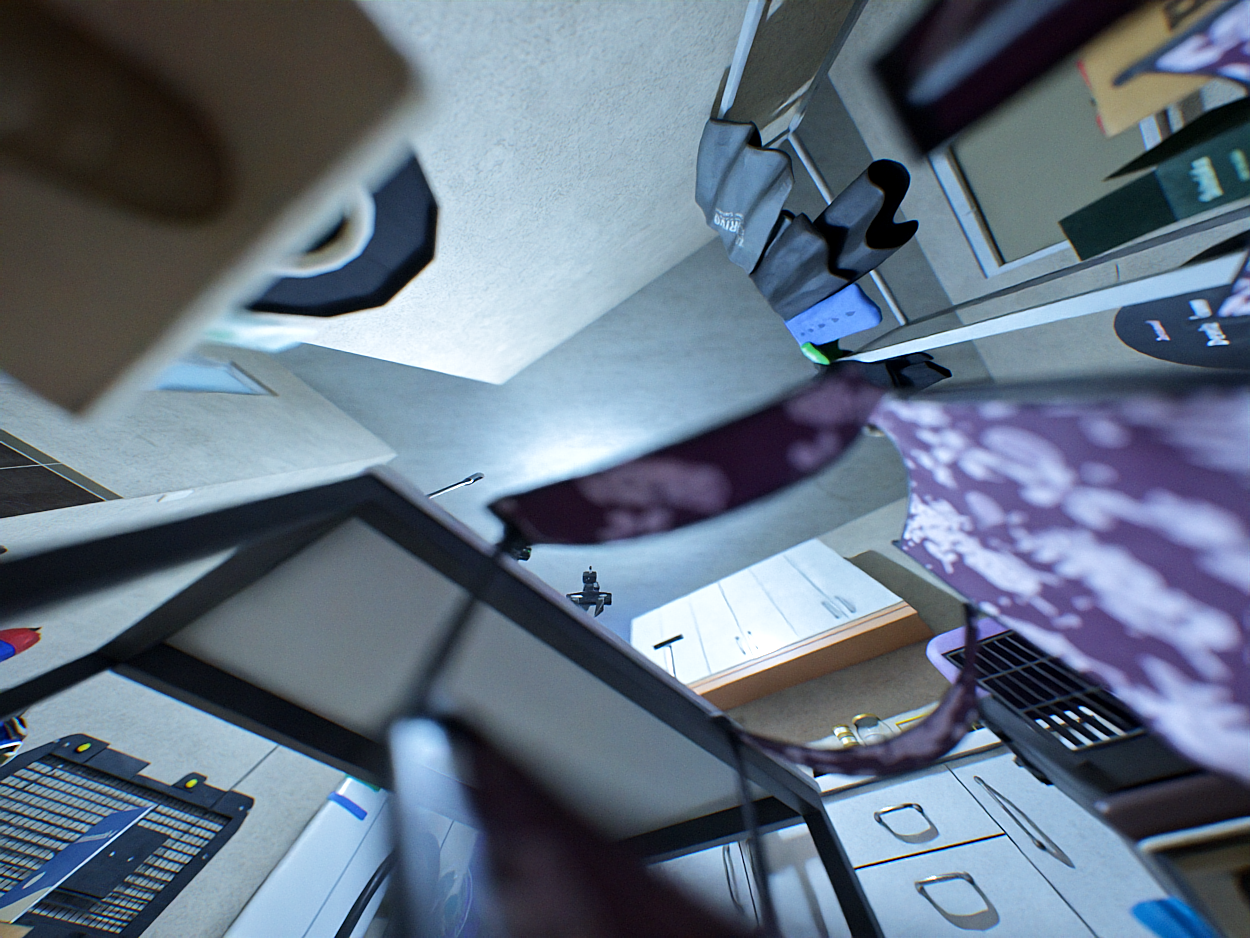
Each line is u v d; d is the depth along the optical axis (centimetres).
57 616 158.1
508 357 192.6
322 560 49.1
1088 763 45.6
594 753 68.1
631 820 7.1
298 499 33.2
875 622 155.3
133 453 128.7
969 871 72.5
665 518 23.7
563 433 245.6
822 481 260.3
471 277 108.8
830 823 66.9
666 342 220.7
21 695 43.6
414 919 6.4
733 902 5.7
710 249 200.2
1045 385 20.3
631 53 70.2
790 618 183.0
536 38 58.7
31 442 110.1
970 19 17.5
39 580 18.4
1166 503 18.3
